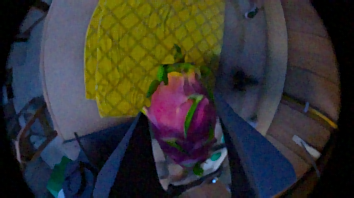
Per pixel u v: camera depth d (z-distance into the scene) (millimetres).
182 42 144
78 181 53
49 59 77
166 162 245
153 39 130
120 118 162
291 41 143
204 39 153
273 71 241
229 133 54
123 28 109
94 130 151
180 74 74
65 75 103
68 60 98
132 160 63
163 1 109
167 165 253
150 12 111
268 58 250
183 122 72
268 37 224
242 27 180
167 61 148
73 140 130
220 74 202
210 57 169
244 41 196
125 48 121
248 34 193
